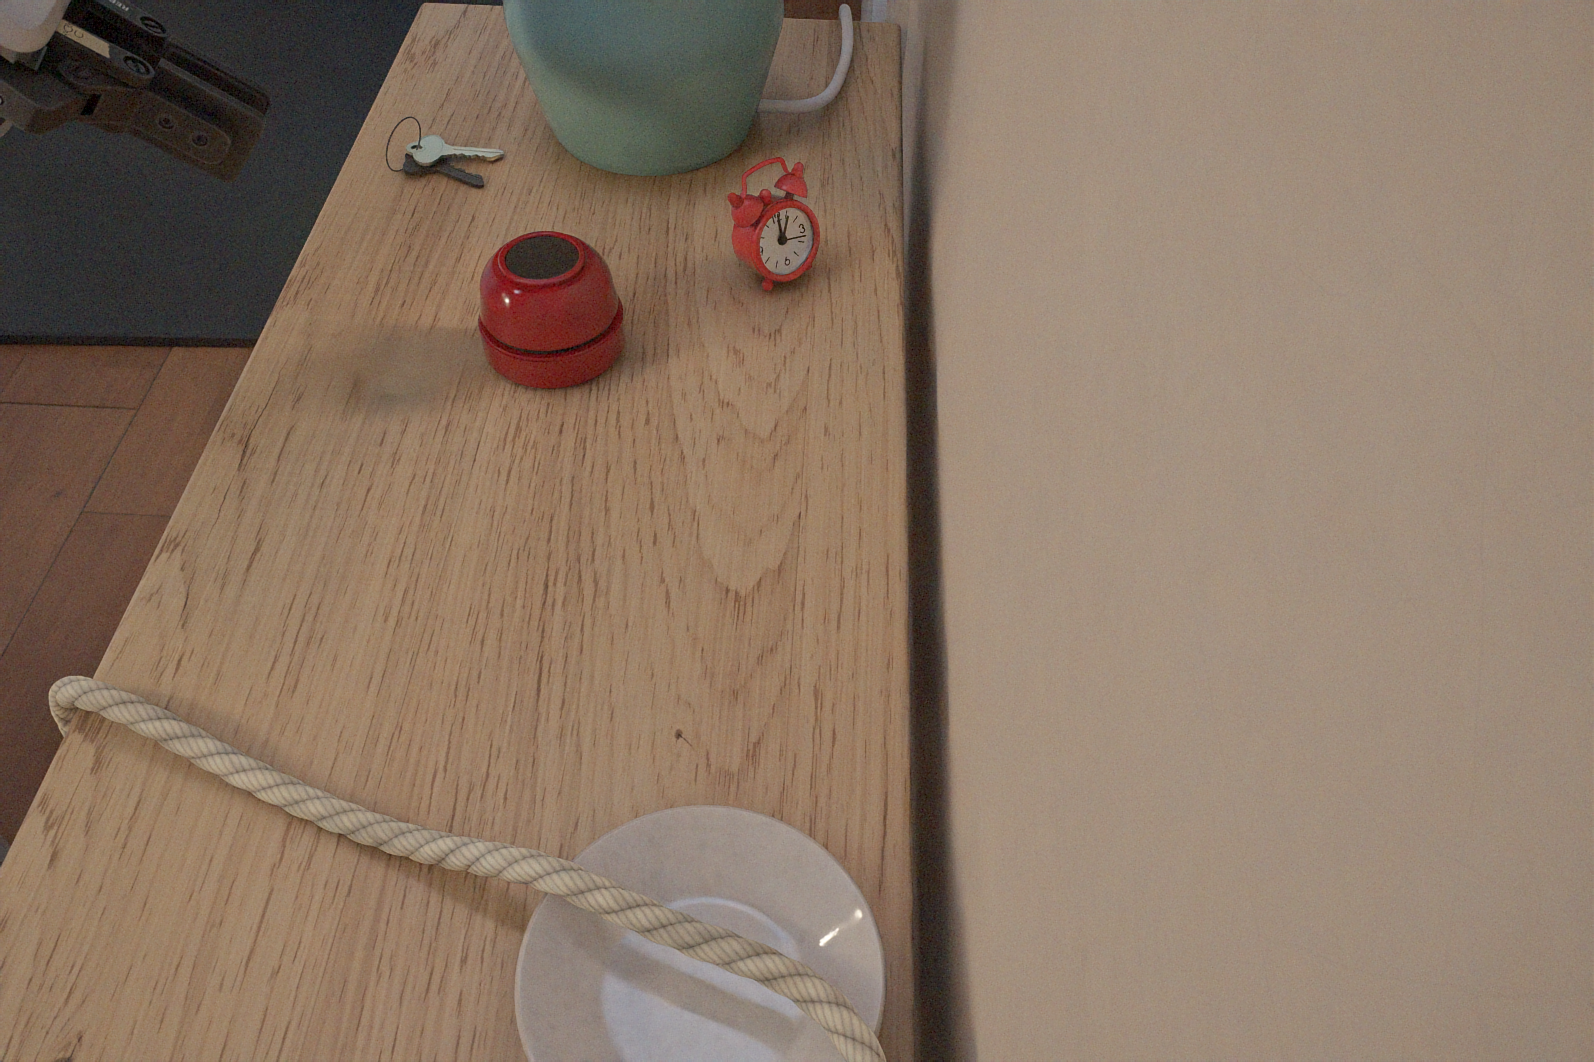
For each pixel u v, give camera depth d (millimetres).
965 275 498
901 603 500
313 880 420
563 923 392
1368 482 125
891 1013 396
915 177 825
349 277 624
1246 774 155
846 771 451
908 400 787
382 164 687
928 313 667
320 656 478
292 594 497
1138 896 201
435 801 440
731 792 444
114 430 1677
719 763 452
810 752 456
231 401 566
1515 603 98
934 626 552
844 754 455
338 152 2064
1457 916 104
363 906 415
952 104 589
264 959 403
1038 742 294
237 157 493
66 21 448
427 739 456
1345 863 126
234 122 483
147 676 471
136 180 2003
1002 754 346
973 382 454
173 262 1872
